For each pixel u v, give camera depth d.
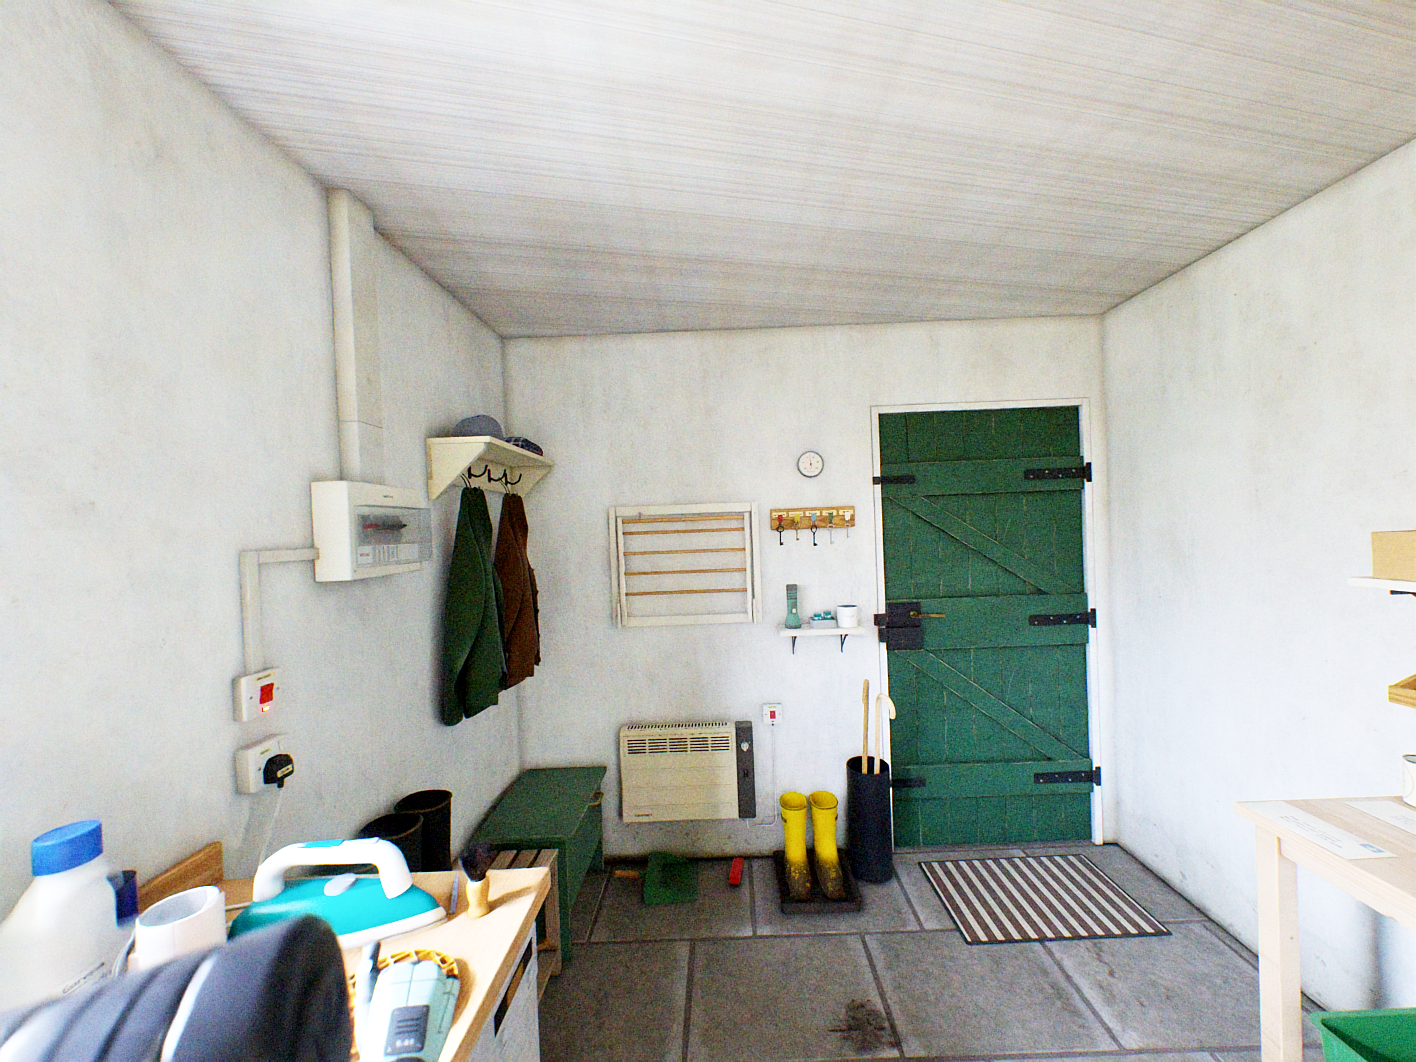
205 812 0.956
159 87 0.925
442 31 0.921
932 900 2.081
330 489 1.227
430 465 1.715
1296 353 1.574
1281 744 1.661
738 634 2.381
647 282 1.883
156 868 0.872
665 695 2.385
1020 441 2.389
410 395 1.643
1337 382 1.473
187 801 0.925
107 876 0.714
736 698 2.384
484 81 1.025
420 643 1.644
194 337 0.970
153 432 0.893
